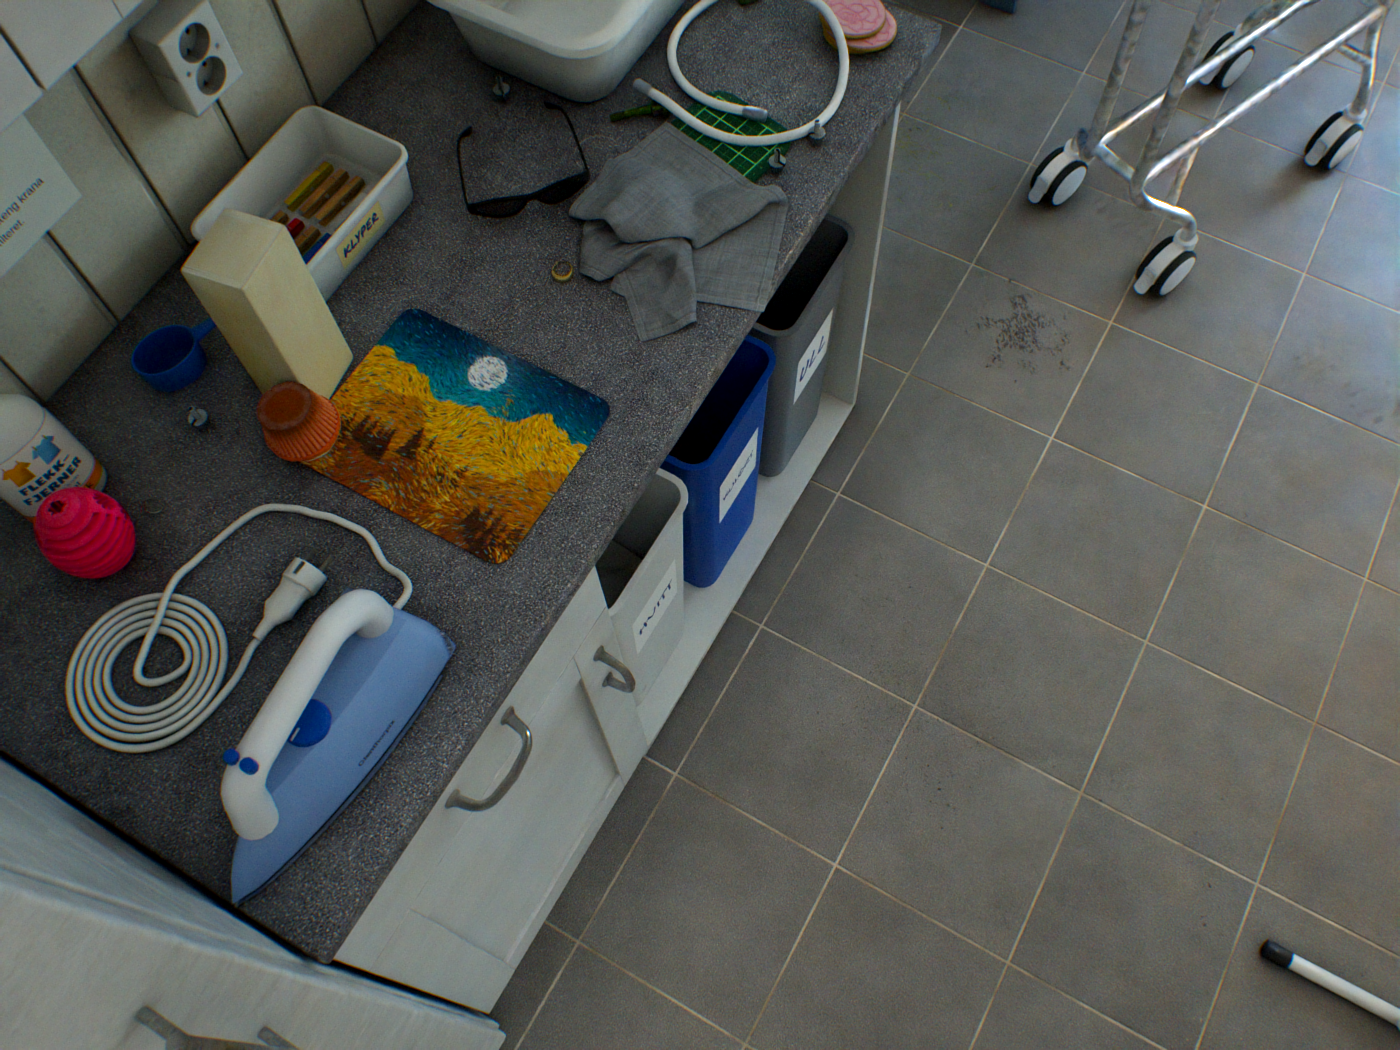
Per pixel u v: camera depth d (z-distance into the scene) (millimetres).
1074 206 2487
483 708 1097
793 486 2191
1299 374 2299
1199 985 1821
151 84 1192
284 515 1187
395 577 1156
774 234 1330
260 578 1157
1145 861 1904
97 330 1272
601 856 1920
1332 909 1866
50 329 1215
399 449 1215
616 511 1184
